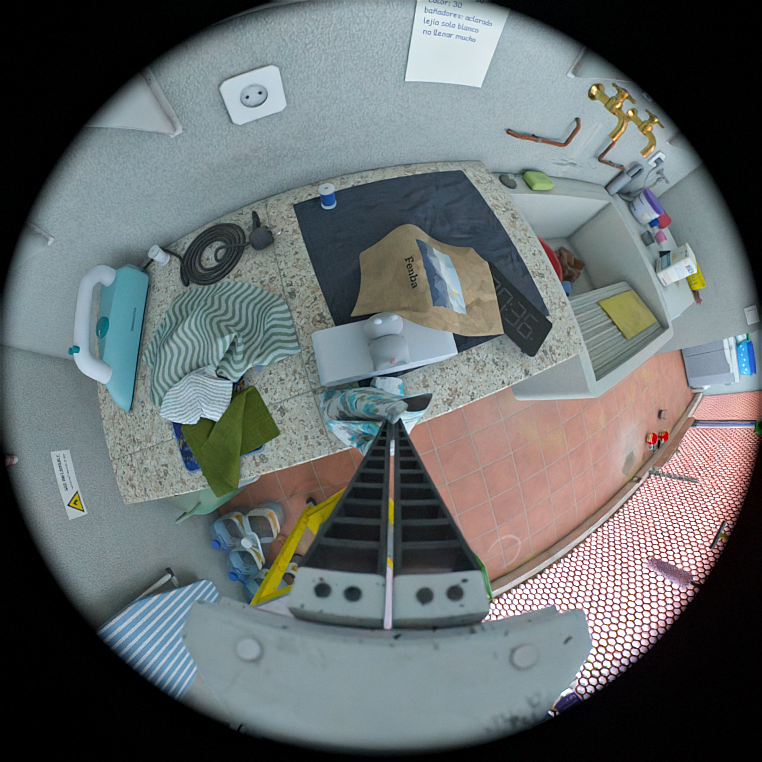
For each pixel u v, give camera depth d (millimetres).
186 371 333
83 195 145
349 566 65
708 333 554
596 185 531
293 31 102
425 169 423
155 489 320
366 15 96
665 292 514
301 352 365
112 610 226
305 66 164
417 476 96
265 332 363
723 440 722
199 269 371
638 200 492
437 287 312
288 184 388
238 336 320
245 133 242
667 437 1279
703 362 1186
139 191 224
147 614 308
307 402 357
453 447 1253
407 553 61
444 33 129
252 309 366
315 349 304
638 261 530
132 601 320
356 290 380
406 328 307
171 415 308
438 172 423
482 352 381
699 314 590
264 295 367
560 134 338
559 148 389
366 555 62
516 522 1220
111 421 325
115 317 283
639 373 1399
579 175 499
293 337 362
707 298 512
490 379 377
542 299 400
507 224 417
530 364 385
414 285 317
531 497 1242
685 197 409
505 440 1273
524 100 255
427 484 88
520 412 1295
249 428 344
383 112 283
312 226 390
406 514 80
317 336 301
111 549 370
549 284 407
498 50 149
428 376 372
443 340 307
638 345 490
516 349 386
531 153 417
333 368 297
